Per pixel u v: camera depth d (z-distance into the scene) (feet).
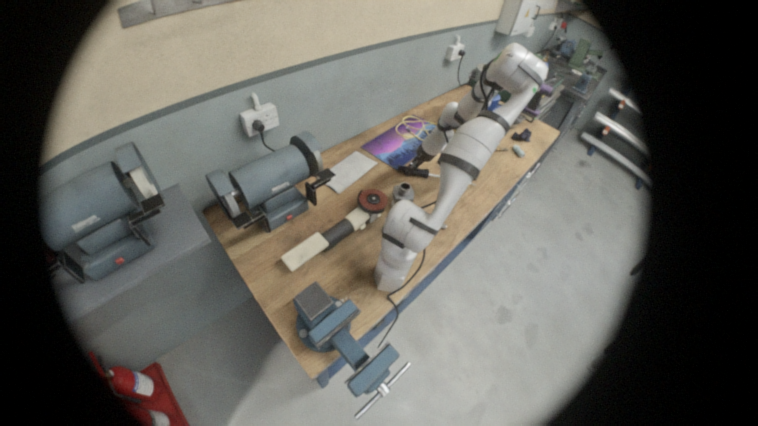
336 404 4.091
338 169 3.727
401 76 4.230
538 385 4.220
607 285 5.542
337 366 4.001
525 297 5.409
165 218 2.433
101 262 1.901
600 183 8.027
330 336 1.847
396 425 3.896
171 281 3.522
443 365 4.532
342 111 3.817
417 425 3.892
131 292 3.131
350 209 3.271
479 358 4.604
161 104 2.195
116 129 2.044
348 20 2.948
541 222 6.821
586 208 7.229
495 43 5.754
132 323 3.435
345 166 3.774
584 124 9.906
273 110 2.888
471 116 2.485
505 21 5.079
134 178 1.807
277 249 2.860
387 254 2.158
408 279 2.685
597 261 6.006
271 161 2.668
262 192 2.604
